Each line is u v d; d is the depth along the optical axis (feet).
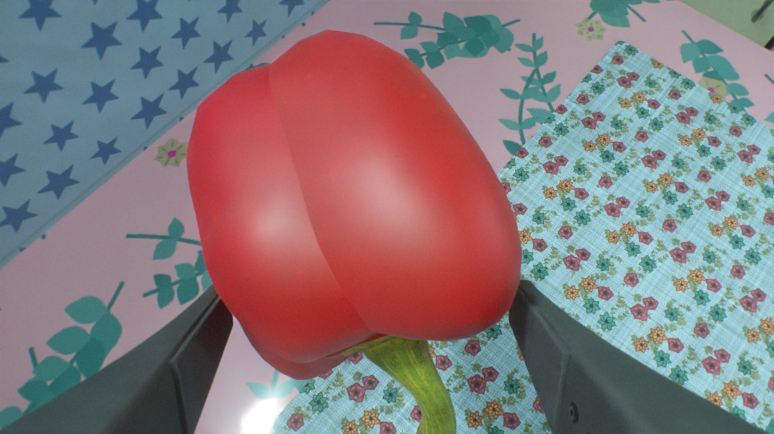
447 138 0.345
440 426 0.432
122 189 1.482
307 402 1.234
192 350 0.336
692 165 1.489
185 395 0.322
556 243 1.394
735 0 3.137
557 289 1.342
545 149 1.515
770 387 1.235
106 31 1.208
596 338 0.328
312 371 0.435
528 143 1.524
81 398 0.262
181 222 1.437
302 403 1.233
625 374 0.285
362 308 0.342
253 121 0.375
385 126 0.341
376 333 0.380
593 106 1.577
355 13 1.749
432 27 1.720
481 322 0.336
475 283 0.321
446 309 0.323
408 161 0.329
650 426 0.240
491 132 1.548
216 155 0.372
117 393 0.267
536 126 1.556
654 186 1.462
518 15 1.739
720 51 1.670
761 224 1.411
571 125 1.549
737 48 1.675
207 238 0.367
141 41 1.298
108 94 1.318
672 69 1.633
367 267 0.327
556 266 1.368
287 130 0.367
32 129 1.212
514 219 0.349
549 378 0.342
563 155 1.507
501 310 0.342
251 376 1.266
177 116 1.554
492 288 0.327
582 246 1.390
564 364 0.318
